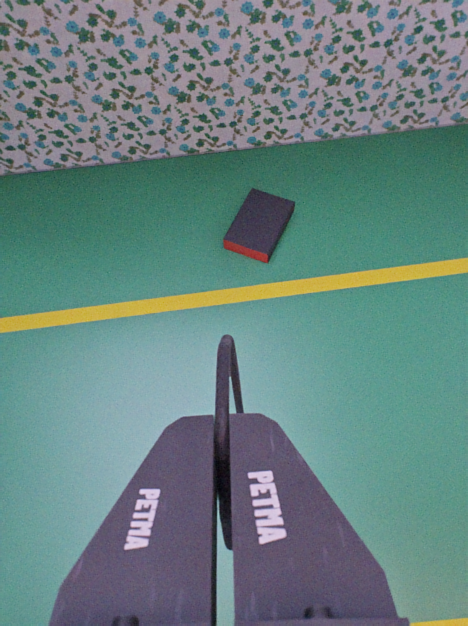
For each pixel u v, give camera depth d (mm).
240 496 142
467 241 750
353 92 778
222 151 854
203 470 150
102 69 707
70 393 676
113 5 635
